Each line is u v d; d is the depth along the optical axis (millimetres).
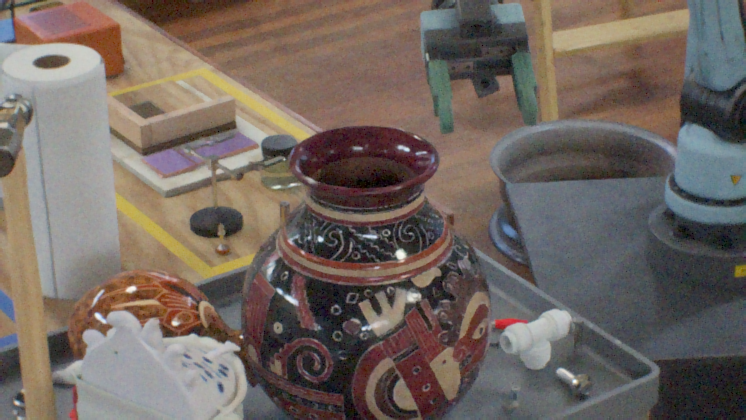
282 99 4494
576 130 3950
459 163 4159
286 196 2319
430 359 1669
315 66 4679
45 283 2085
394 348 1652
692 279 2126
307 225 1687
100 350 1618
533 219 2285
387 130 1745
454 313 1679
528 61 1629
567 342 1939
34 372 1715
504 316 1989
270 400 1845
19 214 1639
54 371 1899
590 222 2276
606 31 4247
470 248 1749
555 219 2284
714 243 2125
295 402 1702
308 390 1681
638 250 2209
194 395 1583
